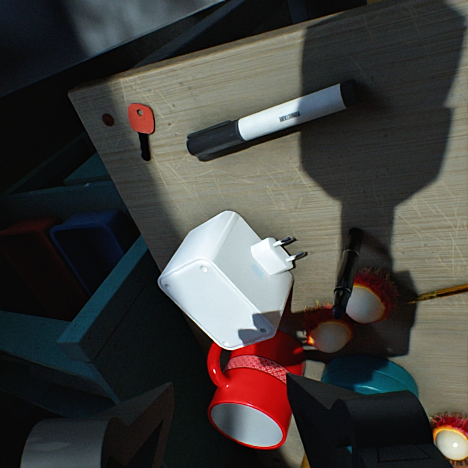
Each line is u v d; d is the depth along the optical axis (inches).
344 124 12.75
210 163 14.99
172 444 22.08
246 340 15.82
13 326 26.91
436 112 11.79
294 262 16.53
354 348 18.38
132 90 14.21
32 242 35.84
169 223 17.29
